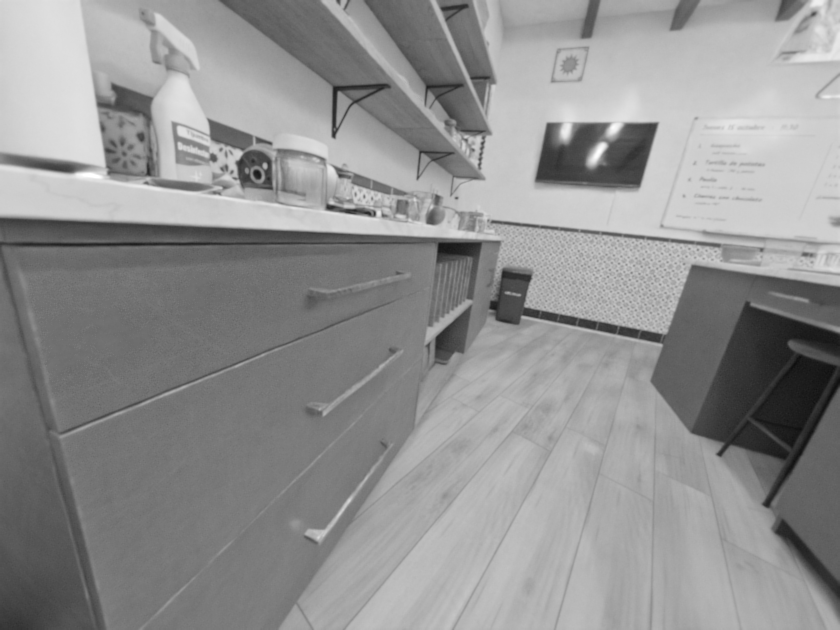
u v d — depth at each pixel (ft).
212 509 1.242
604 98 9.195
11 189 0.579
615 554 2.939
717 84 8.230
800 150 7.885
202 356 1.071
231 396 1.217
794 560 3.100
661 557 2.965
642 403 5.983
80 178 0.662
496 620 2.323
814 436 3.105
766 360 4.563
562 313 10.894
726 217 8.695
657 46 8.516
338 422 2.056
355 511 2.641
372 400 2.503
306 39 2.512
